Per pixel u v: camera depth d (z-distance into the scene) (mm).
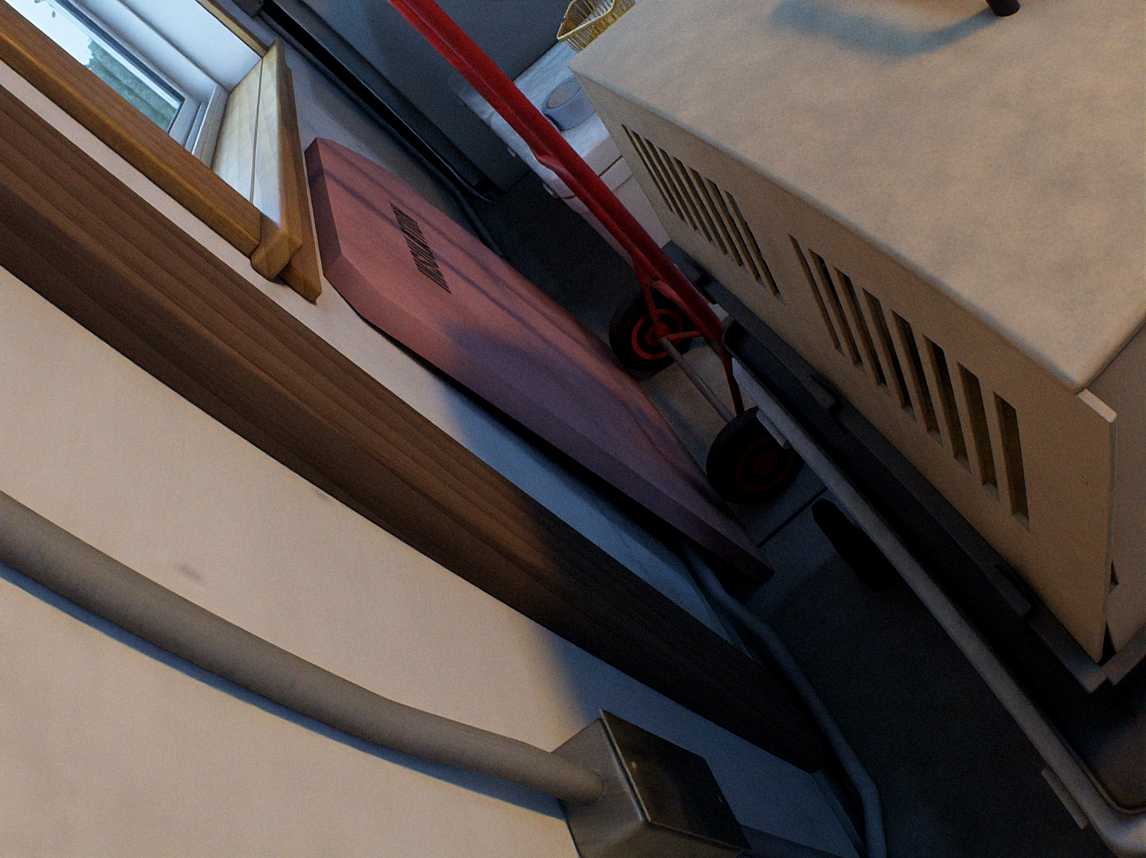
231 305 466
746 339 905
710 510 1200
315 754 317
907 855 862
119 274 383
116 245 392
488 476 632
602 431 1061
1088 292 245
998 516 379
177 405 422
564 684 569
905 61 370
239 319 462
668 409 1561
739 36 487
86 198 397
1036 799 793
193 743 267
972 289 280
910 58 369
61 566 248
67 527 289
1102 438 235
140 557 315
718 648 823
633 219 1011
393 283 862
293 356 490
